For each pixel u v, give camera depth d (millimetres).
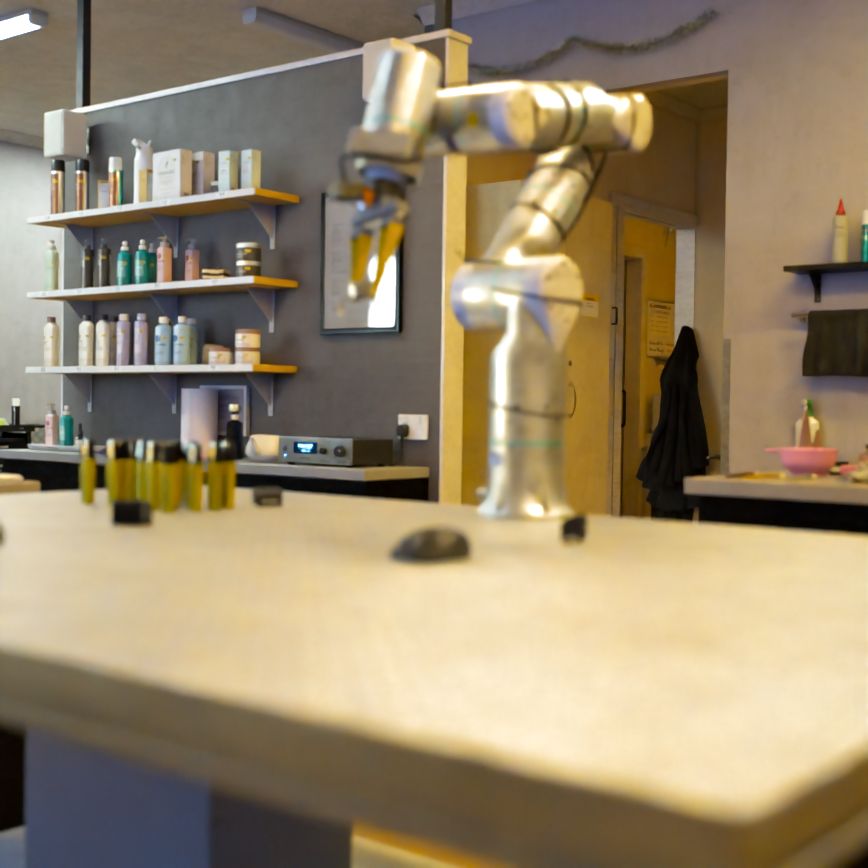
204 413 4342
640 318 8646
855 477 2602
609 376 6400
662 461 7090
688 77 4635
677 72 4650
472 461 5409
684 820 582
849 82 4259
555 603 1164
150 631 991
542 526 1919
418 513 2119
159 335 4380
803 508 2616
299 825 1878
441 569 1396
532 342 2041
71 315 4975
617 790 605
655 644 968
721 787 603
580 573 1379
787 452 2869
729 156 4527
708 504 2747
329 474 3726
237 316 4398
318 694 784
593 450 5706
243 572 1346
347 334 4085
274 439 4051
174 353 4346
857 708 768
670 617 1095
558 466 2070
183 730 805
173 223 4574
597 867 633
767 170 4439
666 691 807
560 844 638
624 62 4785
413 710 747
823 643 983
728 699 787
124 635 973
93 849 1906
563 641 975
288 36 5541
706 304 7089
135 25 5624
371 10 5361
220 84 4437
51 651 907
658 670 872
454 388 3891
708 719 736
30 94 6921
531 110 1943
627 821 603
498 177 5632
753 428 4478
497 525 1925
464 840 678
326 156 4135
